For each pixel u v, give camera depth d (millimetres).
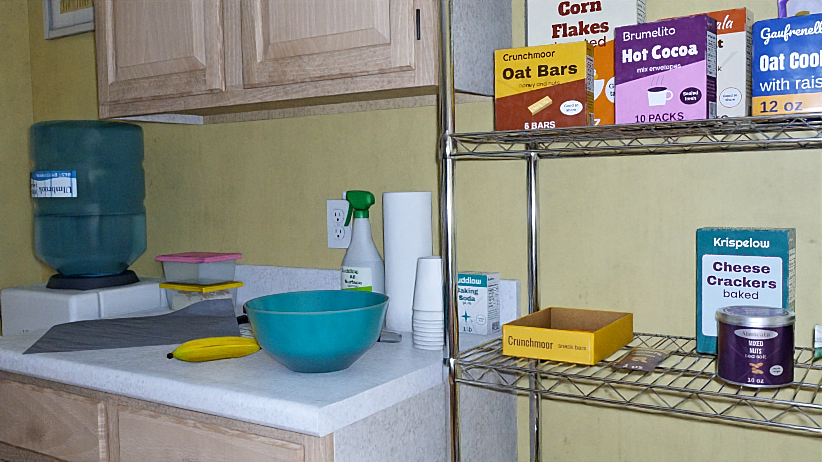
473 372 1409
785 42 1008
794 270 1198
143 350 1422
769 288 1175
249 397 1098
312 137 1820
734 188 1320
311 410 1034
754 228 1210
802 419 1286
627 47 1145
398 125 1686
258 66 1459
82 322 1726
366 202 1634
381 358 1317
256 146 1919
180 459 1188
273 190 1898
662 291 1398
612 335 1241
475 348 1327
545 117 1214
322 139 1804
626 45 1145
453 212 1222
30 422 1409
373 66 1315
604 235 1450
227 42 1528
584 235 1471
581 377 1117
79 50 2282
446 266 1227
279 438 1100
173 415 1222
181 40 1570
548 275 1517
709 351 1233
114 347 1448
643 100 1135
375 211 1734
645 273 1413
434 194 1647
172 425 1193
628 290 1432
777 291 1168
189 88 1565
